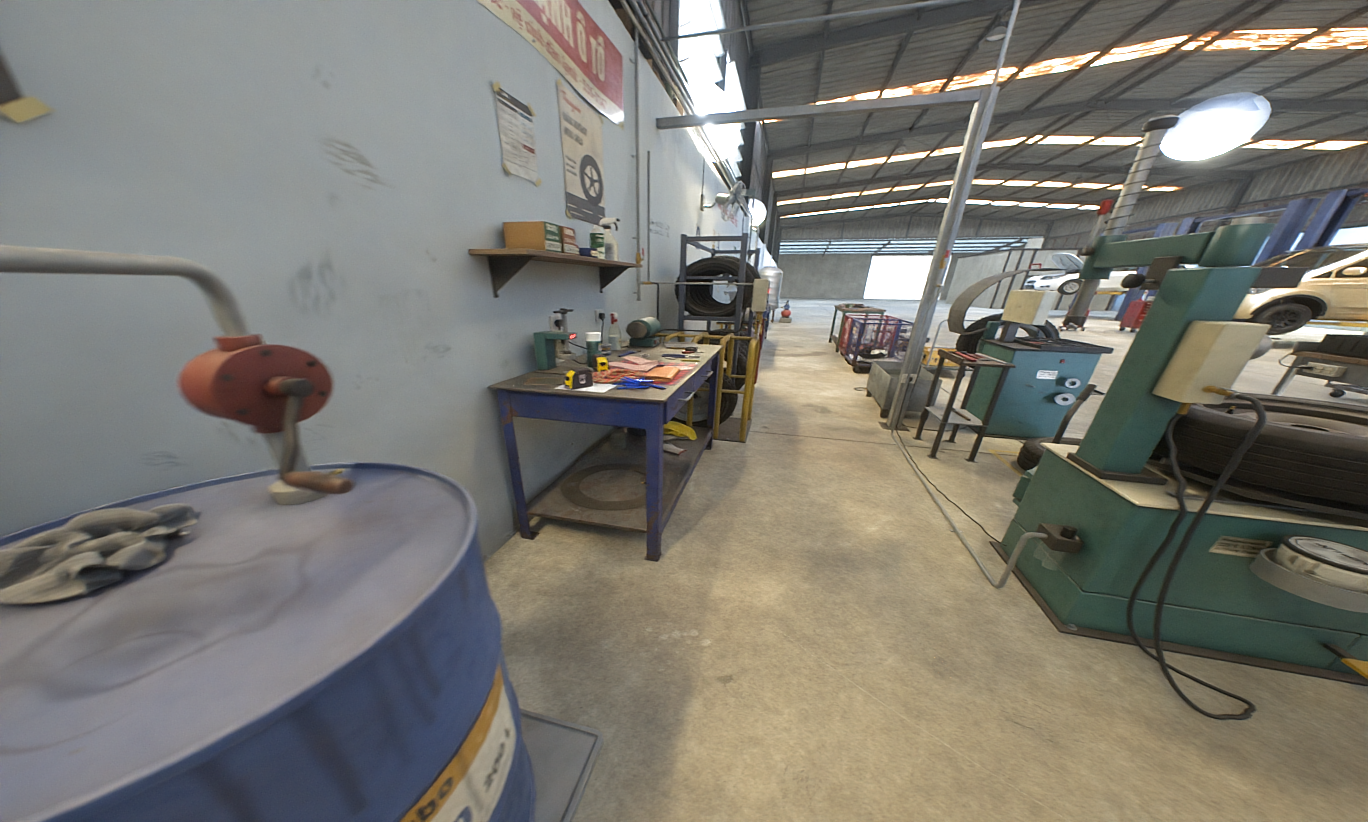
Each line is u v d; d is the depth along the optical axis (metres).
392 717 0.416
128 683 0.345
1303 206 8.919
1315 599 0.948
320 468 0.735
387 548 0.522
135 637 0.389
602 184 2.113
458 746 0.520
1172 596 1.194
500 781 0.641
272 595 0.442
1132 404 1.167
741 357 3.305
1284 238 9.187
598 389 1.416
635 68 2.251
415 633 0.427
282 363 0.563
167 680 0.347
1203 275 1.017
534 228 1.382
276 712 0.318
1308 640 1.149
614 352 2.178
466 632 0.521
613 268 2.202
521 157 1.485
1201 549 1.123
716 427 2.848
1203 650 1.228
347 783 0.390
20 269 0.320
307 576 0.471
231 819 0.324
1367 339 2.198
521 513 1.691
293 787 0.351
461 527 0.568
